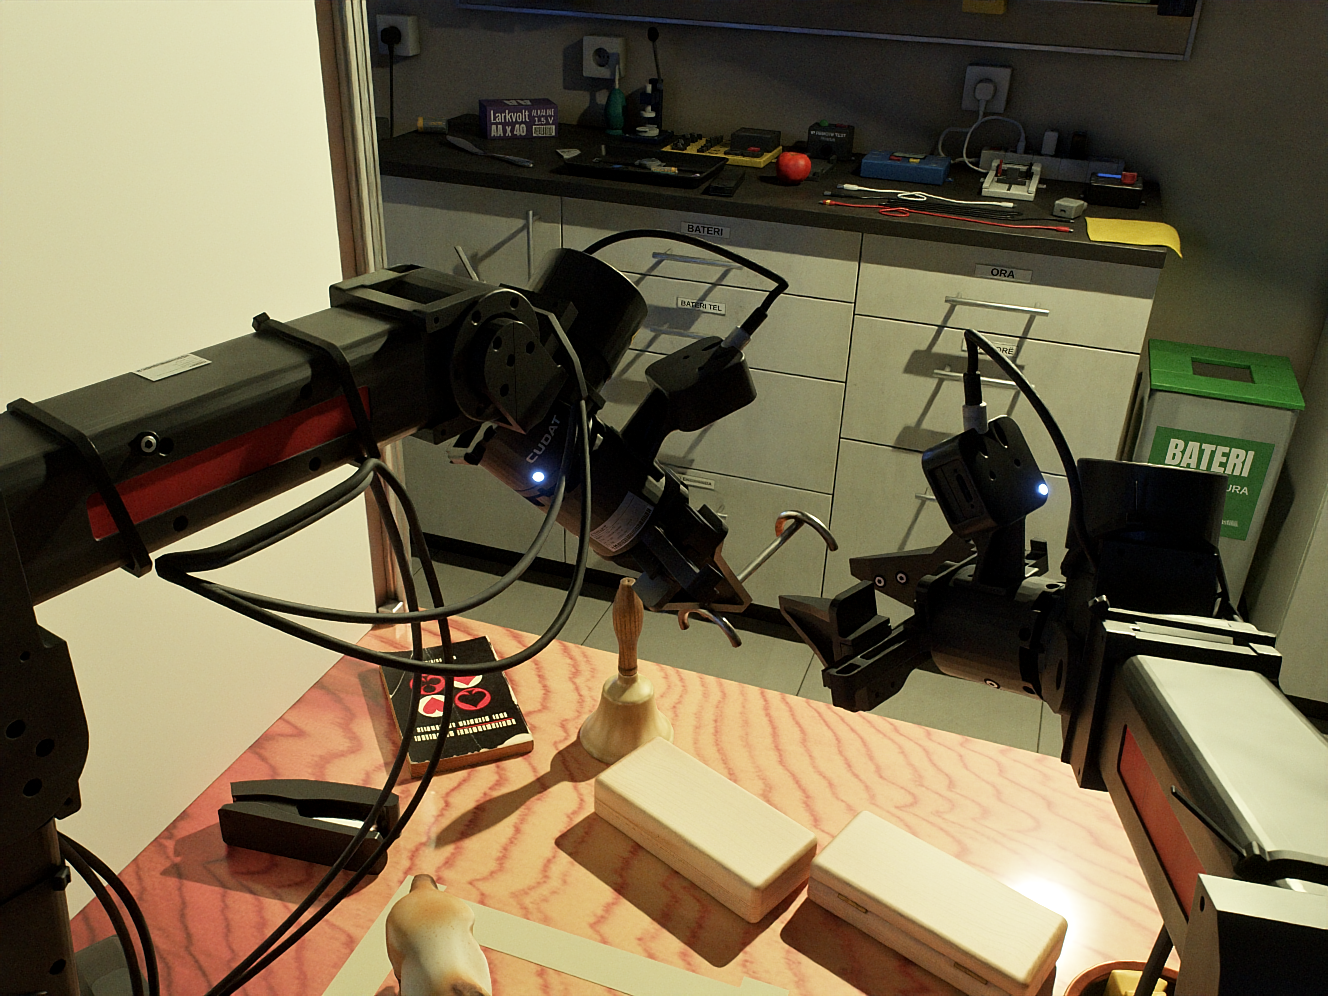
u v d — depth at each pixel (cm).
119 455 37.9
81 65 69.5
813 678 230.8
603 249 215.5
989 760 100.5
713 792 90.0
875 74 233.5
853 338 206.9
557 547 249.7
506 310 51.3
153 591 84.0
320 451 45.1
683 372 61.0
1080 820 94.4
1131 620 42.7
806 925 83.9
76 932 81.3
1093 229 190.8
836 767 99.1
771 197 204.6
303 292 94.3
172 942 80.8
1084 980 61.3
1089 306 190.9
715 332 215.3
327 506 44.0
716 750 100.5
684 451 228.7
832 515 223.9
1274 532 232.4
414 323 48.1
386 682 104.7
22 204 67.4
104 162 72.5
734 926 83.6
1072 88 222.8
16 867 39.2
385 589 116.1
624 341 59.6
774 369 214.6
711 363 60.8
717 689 108.1
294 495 98.3
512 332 50.9
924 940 79.3
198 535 87.5
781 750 100.8
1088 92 222.2
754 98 243.6
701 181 208.5
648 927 83.3
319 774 96.2
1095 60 219.4
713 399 60.2
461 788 95.3
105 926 81.8
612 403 229.4
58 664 36.4
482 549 265.4
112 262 74.6
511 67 258.4
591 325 57.7
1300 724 34.7
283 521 42.2
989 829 93.1
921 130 235.3
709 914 84.5
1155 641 40.7
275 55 85.8
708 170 210.7
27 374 69.9
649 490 61.1
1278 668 40.1
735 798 89.5
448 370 49.5
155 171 76.7
